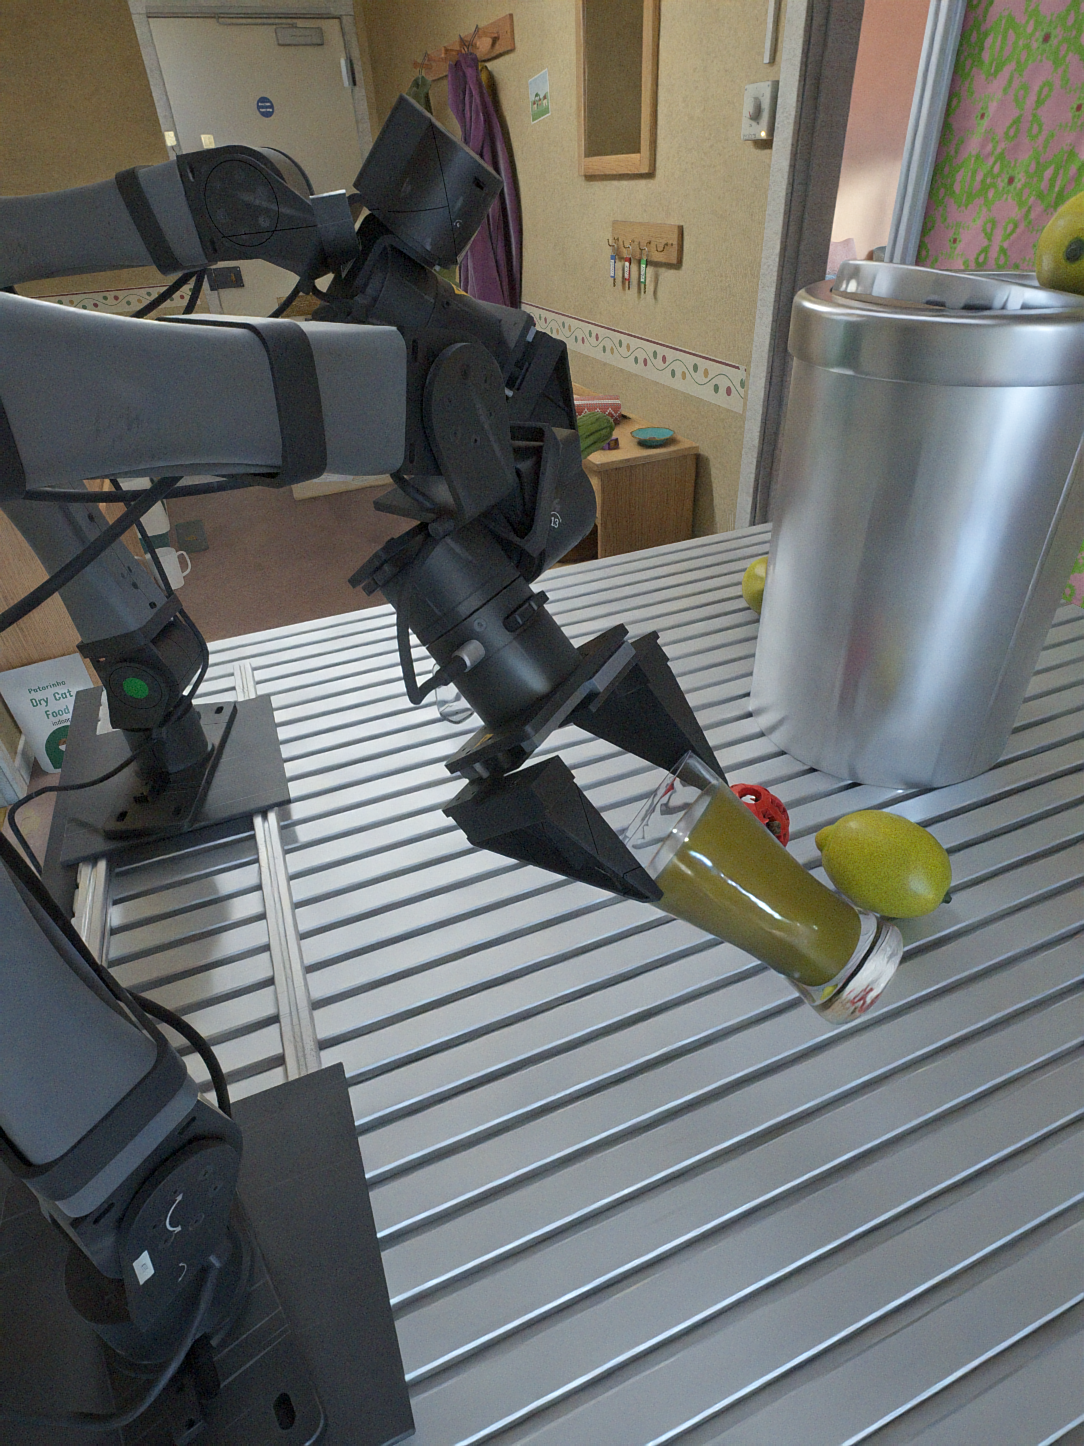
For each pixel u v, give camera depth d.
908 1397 0.364
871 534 0.597
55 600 2.140
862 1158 0.462
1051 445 0.531
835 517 0.614
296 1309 0.381
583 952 0.593
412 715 0.844
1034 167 0.890
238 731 0.788
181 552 3.248
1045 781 0.724
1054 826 0.662
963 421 0.528
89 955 0.316
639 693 0.425
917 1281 0.401
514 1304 0.401
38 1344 0.375
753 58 1.463
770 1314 0.392
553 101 2.196
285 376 0.247
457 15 2.648
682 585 1.082
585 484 0.427
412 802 0.726
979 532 0.567
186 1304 0.342
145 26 3.341
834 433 0.588
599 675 0.387
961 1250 0.411
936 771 0.697
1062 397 0.513
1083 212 0.516
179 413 0.224
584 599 1.051
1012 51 0.881
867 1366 0.374
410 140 0.446
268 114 3.661
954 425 0.531
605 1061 0.507
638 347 2.113
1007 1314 0.388
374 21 3.491
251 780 0.722
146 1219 0.298
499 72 2.464
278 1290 0.388
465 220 0.469
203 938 0.618
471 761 0.382
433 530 0.342
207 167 0.444
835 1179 0.454
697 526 2.071
